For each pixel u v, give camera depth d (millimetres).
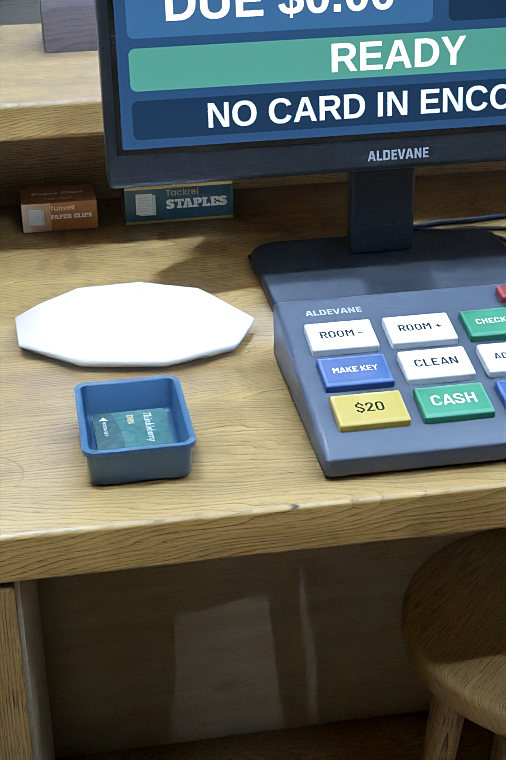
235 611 1807
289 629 1834
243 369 1168
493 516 1014
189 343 1171
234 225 1457
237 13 1190
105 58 1186
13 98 1320
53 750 1776
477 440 1017
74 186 1479
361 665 1880
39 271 1357
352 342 1100
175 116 1211
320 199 1521
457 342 1111
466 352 1102
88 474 1023
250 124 1224
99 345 1165
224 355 1191
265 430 1077
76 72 1397
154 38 1185
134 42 1184
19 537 956
